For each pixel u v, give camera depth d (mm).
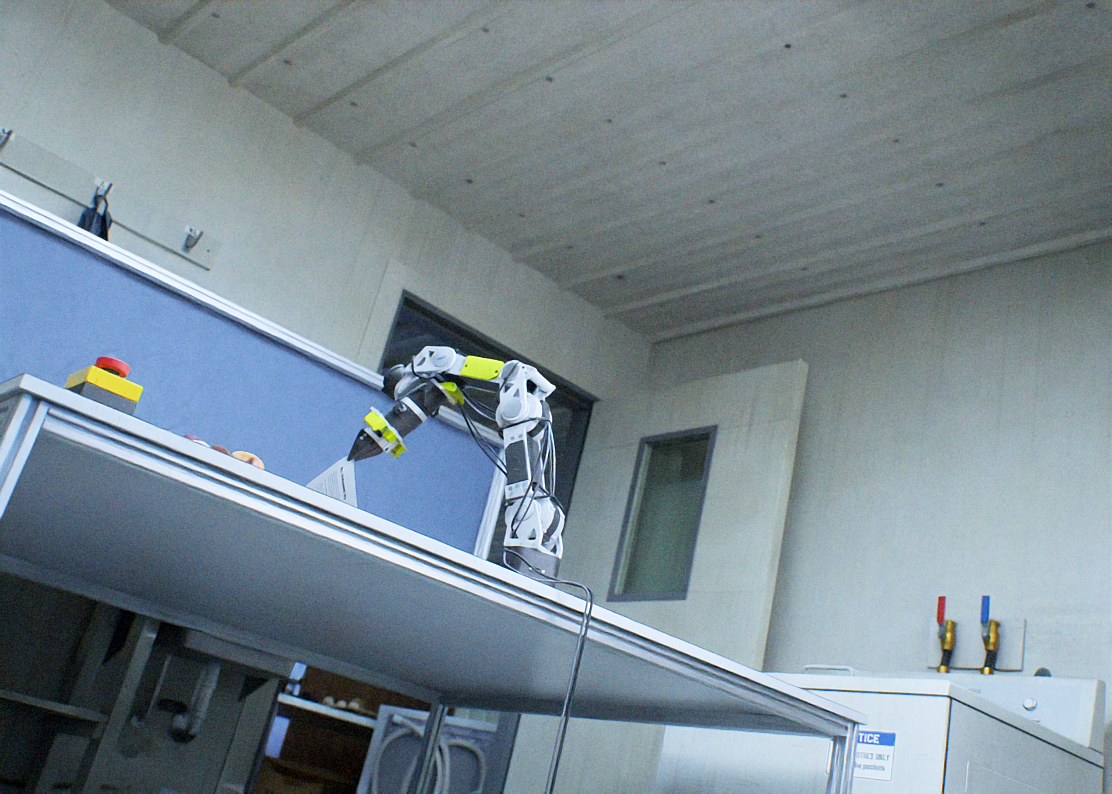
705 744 2600
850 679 2414
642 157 3431
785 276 3906
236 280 3420
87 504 1803
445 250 3963
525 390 1984
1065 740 2531
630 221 3752
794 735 2291
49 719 2839
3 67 3066
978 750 2292
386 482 3144
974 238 3475
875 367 3740
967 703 2293
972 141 3067
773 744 2476
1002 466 3264
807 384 3913
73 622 2961
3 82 3059
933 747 2224
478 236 4072
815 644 3442
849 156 3234
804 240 3677
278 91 3515
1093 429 3121
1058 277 3405
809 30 2785
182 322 2837
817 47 2858
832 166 3292
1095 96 2819
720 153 3342
